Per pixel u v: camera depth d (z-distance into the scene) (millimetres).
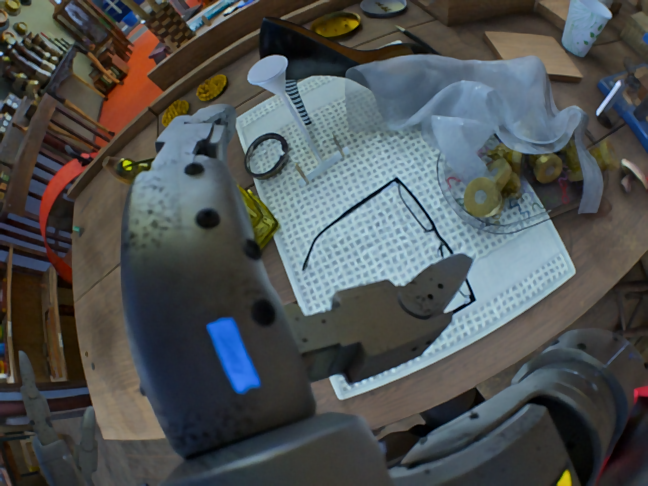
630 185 185
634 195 193
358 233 292
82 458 142
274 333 54
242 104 400
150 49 2434
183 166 70
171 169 68
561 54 249
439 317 81
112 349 366
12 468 771
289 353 54
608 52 229
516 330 222
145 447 1162
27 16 1023
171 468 1083
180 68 498
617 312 684
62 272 885
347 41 377
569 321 203
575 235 220
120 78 2492
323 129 337
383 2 386
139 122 466
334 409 255
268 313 53
